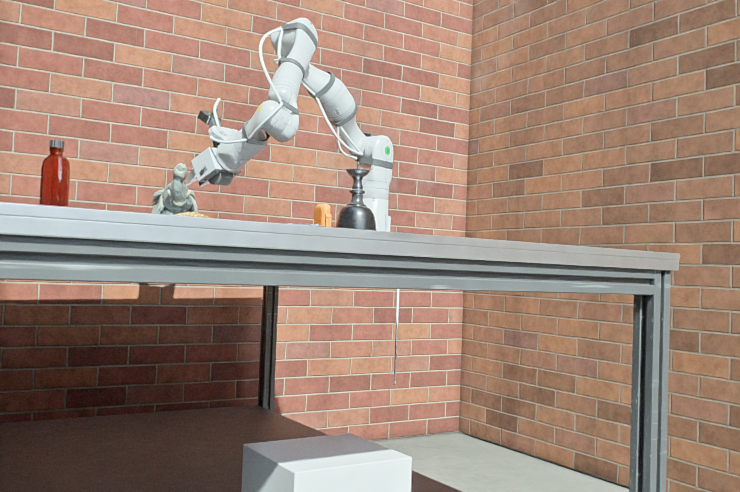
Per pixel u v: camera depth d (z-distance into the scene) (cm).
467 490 256.1
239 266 90.7
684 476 248.0
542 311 308.5
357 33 324.4
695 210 249.7
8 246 75.7
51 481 170.7
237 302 293.3
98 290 265.3
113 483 171.0
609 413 276.0
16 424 227.9
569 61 302.8
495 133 340.0
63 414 258.5
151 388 274.9
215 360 288.1
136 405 271.9
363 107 325.6
